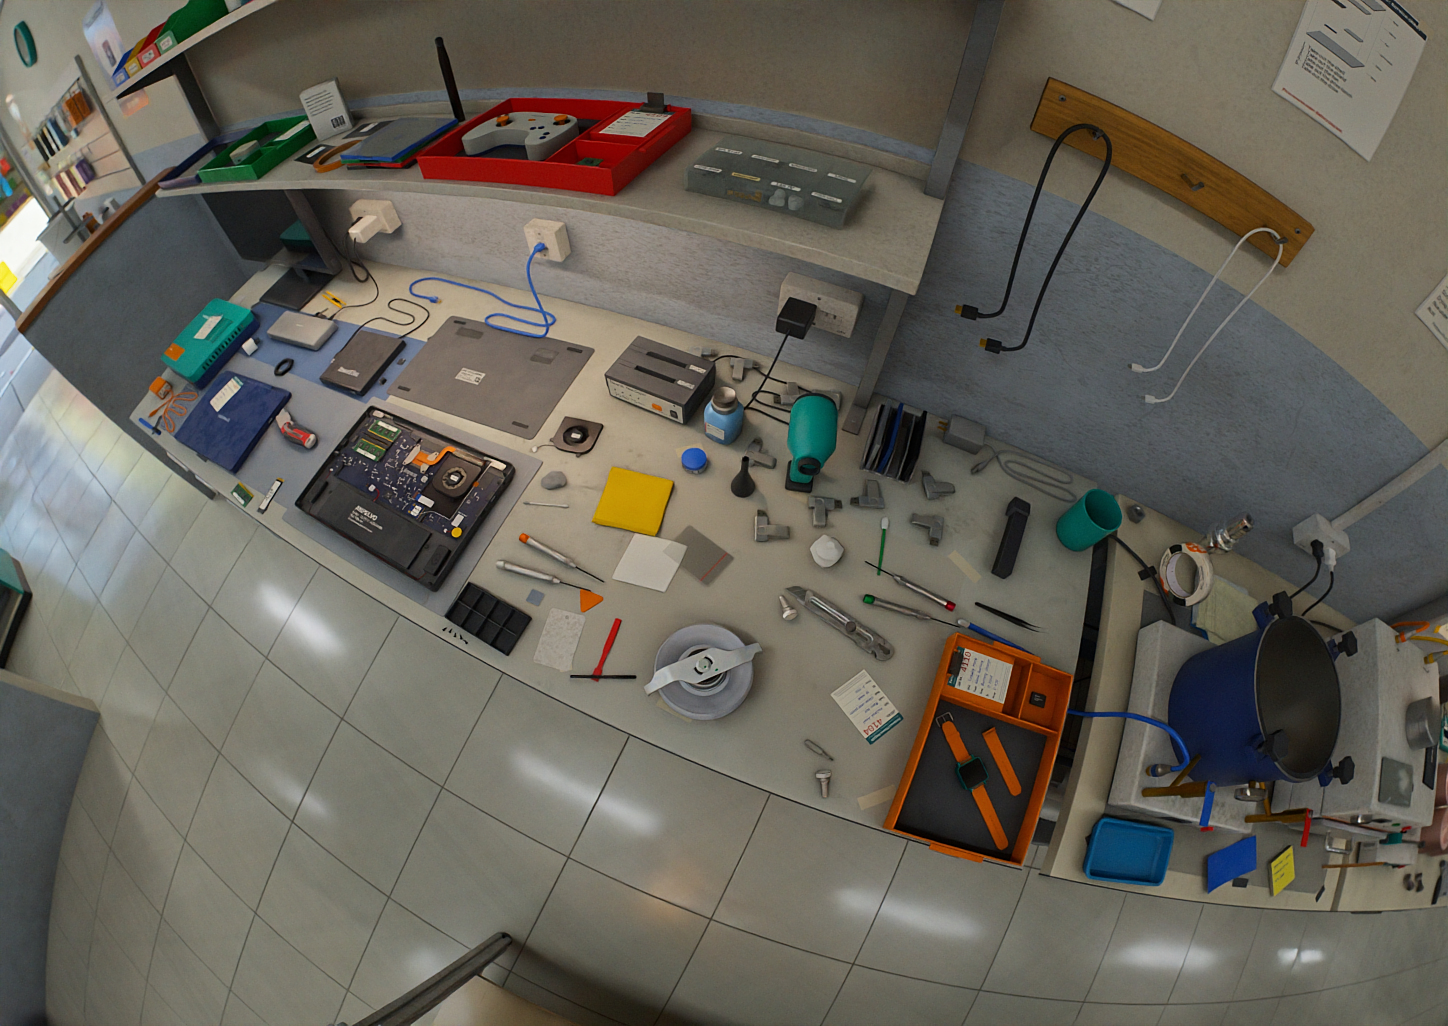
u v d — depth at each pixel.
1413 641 0.631
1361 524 0.568
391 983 1.025
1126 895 1.140
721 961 1.129
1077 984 1.022
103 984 0.697
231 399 0.930
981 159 0.514
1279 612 0.467
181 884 1.040
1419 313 0.278
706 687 0.670
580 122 0.618
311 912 1.094
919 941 1.140
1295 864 0.520
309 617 1.518
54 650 1.344
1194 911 1.071
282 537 0.803
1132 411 0.713
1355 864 0.420
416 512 0.811
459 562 0.789
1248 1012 0.806
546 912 1.176
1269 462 0.623
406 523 0.801
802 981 1.099
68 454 1.846
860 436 0.902
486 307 1.045
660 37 0.510
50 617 1.411
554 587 0.777
